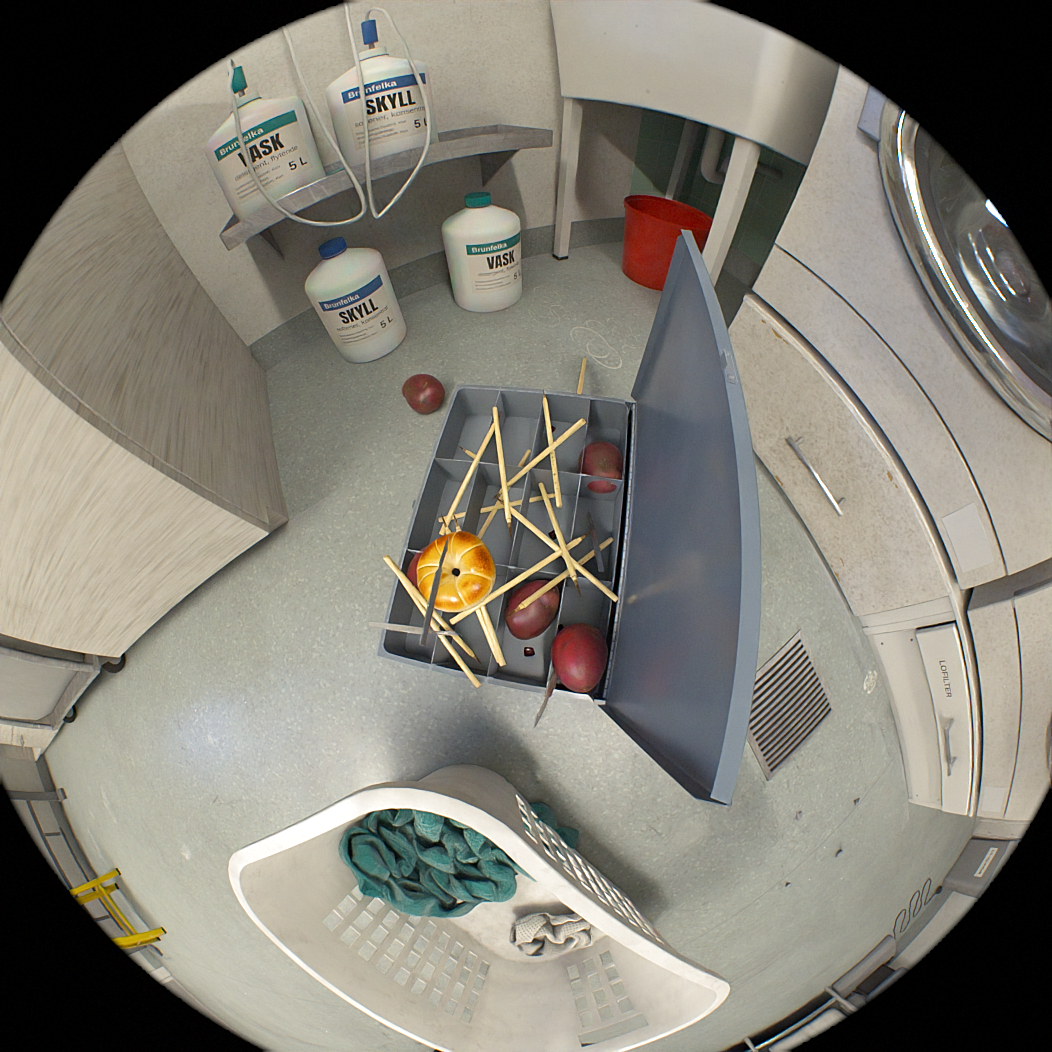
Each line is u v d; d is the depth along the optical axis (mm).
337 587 529
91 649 304
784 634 495
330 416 635
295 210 289
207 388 389
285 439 623
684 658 199
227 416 442
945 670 272
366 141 234
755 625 125
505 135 310
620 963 252
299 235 445
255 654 492
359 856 311
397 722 467
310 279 468
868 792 373
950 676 259
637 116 393
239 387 515
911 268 135
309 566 540
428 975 286
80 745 338
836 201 160
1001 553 157
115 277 123
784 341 392
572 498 555
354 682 484
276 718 460
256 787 414
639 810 420
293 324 638
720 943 293
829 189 153
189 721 441
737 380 164
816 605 507
